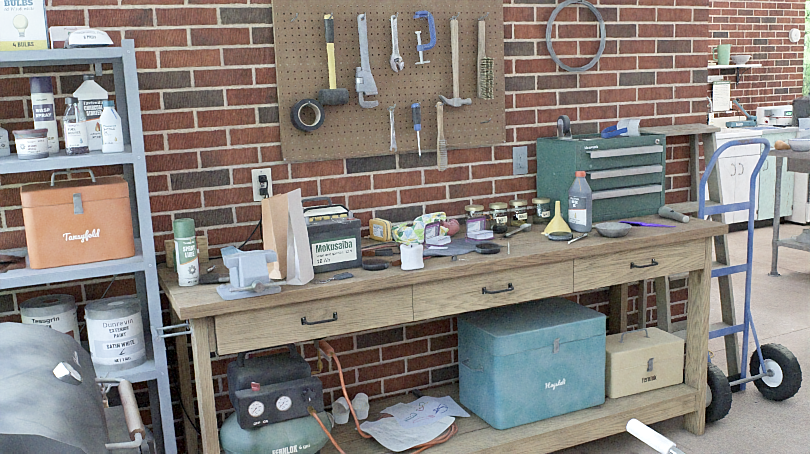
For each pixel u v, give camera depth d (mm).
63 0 2447
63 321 2403
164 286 2427
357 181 2965
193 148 2693
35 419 1174
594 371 2964
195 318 2204
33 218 2191
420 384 3223
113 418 1688
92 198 2254
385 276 2390
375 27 2876
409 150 3012
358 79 2820
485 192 3207
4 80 2413
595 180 3071
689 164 3652
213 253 2780
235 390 2514
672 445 1460
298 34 2761
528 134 3249
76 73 2501
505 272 2592
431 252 2616
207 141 2708
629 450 3043
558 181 3137
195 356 2251
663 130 3411
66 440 1153
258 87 2753
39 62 2441
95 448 1216
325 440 2565
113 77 2547
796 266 5704
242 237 2815
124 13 2530
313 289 2296
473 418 2939
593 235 2858
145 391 2755
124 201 2299
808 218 7064
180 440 2836
